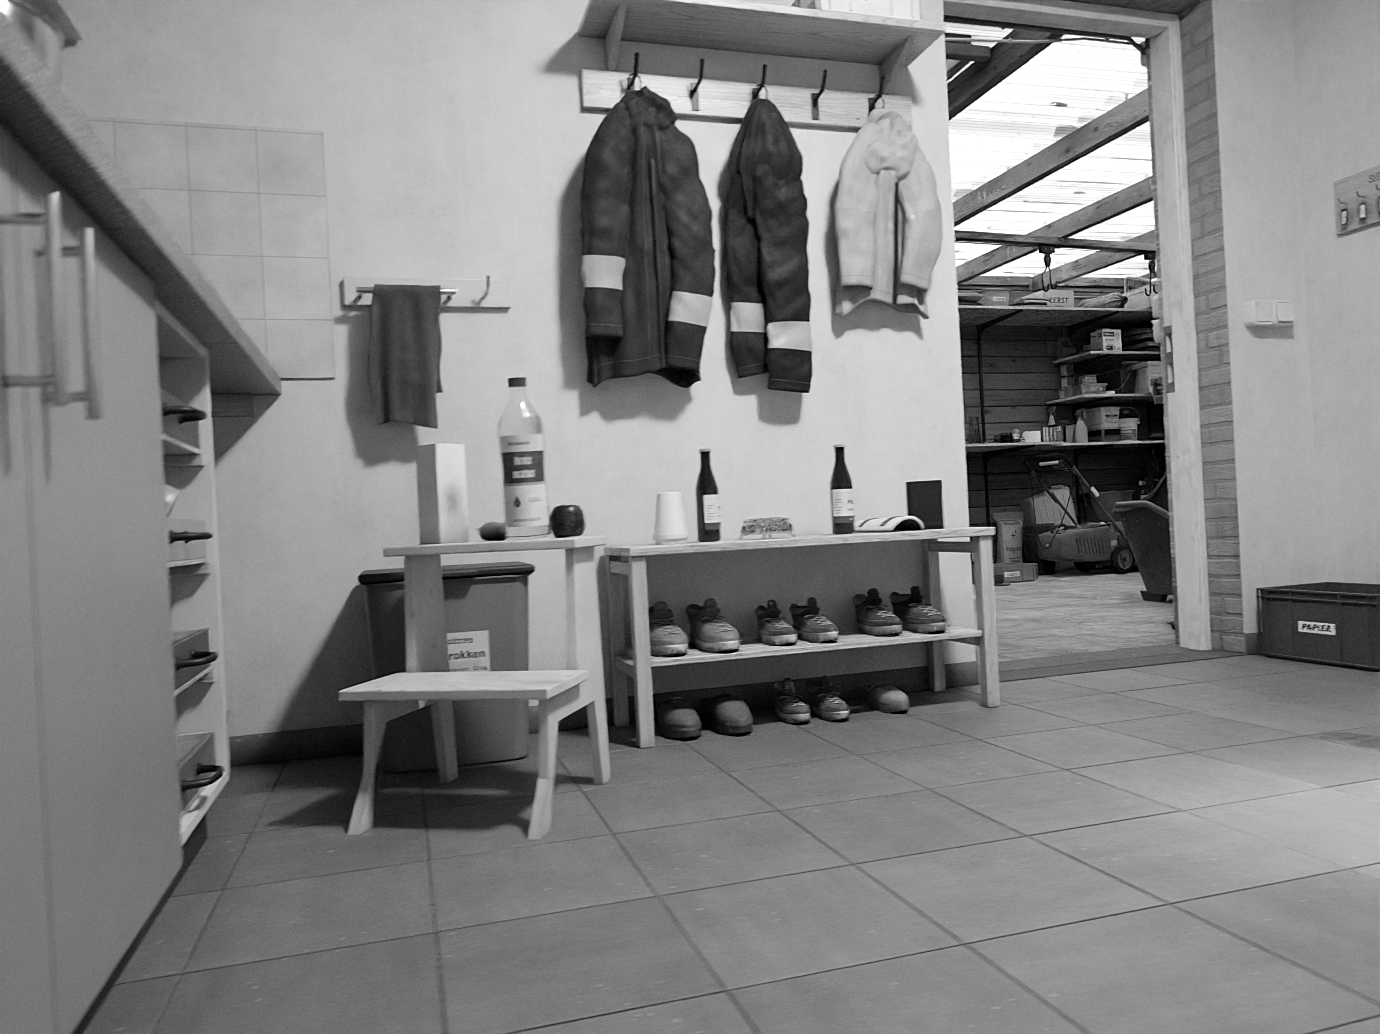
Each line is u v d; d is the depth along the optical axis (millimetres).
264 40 2364
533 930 1281
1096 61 4015
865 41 2687
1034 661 3240
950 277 2894
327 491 2388
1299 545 3256
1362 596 2803
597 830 1689
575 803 1861
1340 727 2156
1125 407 8005
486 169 2510
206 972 1204
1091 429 7737
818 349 2768
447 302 2461
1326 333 3218
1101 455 7930
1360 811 1589
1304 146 3262
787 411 2738
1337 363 3186
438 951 1236
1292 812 1601
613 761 2178
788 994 1075
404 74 2456
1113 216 5785
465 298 2474
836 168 2793
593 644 1963
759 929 1249
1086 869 1398
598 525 2579
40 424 851
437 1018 1061
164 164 2290
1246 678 2785
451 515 1982
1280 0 3270
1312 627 2958
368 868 1554
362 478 2412
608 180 2462
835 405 2781
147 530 1196
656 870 1480
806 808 1757
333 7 2410
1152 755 2000
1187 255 3311
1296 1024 964
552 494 2546
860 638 2520
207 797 1577
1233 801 1674
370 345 2350
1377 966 1072
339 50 2412
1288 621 3036
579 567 1906
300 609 2367
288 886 1490
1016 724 2345
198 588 1744
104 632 1004
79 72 2249
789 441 2738
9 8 1440
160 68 2298
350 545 2402
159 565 1248
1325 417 3236
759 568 2707
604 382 2590
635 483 2610
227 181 2329
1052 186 5606
